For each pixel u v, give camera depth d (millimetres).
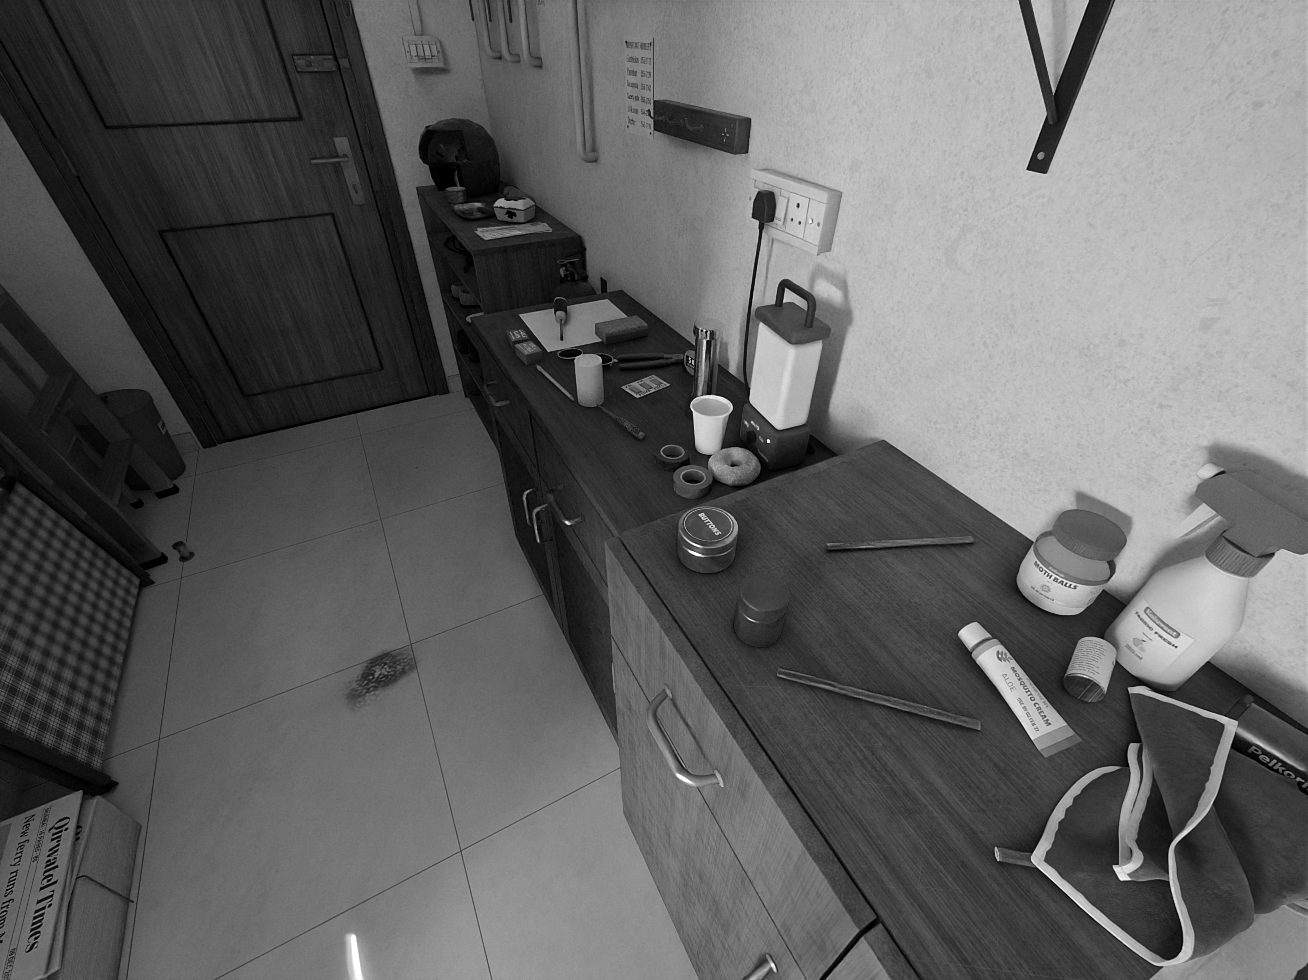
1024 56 571
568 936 1128
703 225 1148
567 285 1618
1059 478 664
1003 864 441
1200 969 393
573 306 1481
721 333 971
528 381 1175
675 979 1080
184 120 1818
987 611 630
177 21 1695
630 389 1150
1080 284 587
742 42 906
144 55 1702
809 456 986
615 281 1606
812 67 801
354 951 1106
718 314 1194
